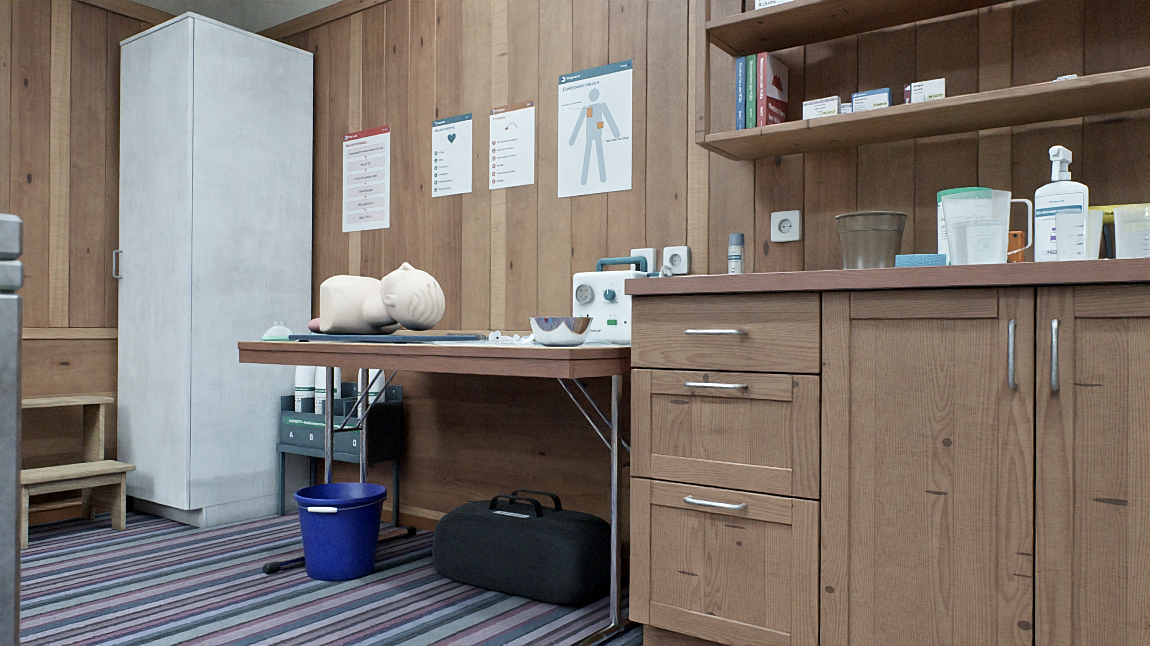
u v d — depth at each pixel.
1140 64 1.787
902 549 1.510
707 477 1.742
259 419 3.304
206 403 3.118
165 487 3.140
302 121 3.466
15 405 0.315
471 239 2.981
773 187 2.290
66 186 3.246
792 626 1.628
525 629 2.070
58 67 3.220
